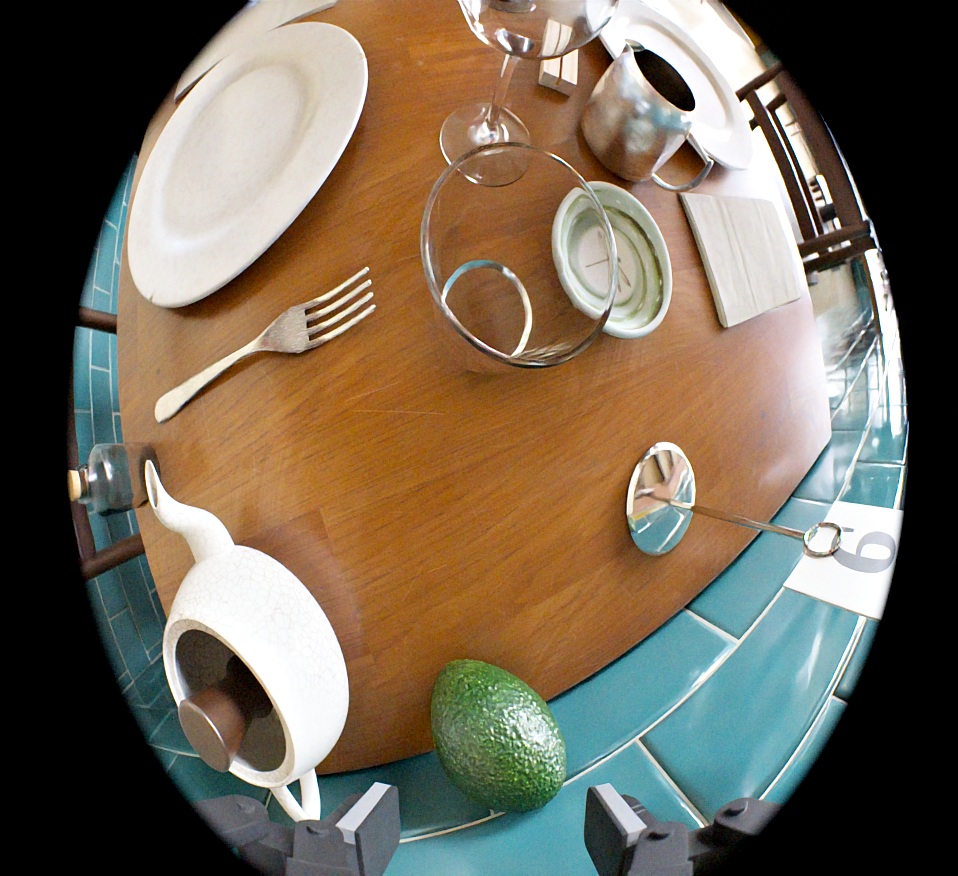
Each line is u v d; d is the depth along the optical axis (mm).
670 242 248
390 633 209
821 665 111
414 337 211
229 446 188
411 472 211
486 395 220
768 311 275
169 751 177
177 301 159
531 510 225
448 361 215
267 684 117
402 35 204
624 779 144
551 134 228
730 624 210
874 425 245
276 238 176
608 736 182
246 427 191
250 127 173
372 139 203
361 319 194
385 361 208
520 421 224
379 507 208
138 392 168
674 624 248
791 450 284
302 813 126
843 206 315
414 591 212
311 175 177
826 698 89
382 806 68
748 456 266
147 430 171
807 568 96
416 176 210
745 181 276
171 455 177
